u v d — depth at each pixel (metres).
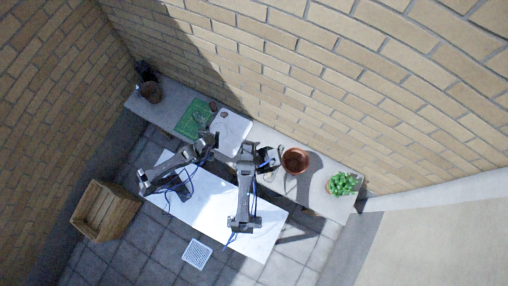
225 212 1.338
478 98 0.493
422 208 1.023
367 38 0.572
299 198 1.350
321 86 0.867
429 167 0.917
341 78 0.768
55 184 1.396
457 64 0.464
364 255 1.338
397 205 1.275
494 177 0.644
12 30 0.749
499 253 0.518
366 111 0.849
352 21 0.552
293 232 1.920
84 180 1.688
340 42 0.637
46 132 1.180
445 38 0.432
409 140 0.846
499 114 0.484
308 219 1.952
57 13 0.909
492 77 0.423
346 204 1.334
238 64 1.032
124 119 1.857
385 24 0.504
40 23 0.852
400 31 0.495
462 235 0.679
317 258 1.847
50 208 1.415
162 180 1.127
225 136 1.468
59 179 1.420
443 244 0.755
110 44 1.354
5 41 0.744
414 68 0.562
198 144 1.063
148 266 1.828
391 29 0.506
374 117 0.852
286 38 0.736
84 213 1.695
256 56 0.907
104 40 1.293
